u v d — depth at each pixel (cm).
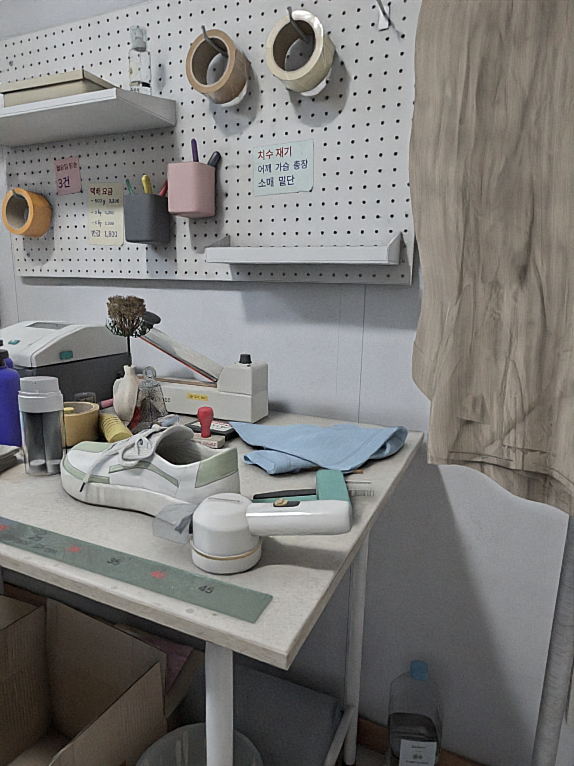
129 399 90.1
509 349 46.9
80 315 121.0
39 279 124.5
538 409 47.2
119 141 104.6
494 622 92.7
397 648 102.2
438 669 99.2
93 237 112.2
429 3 44.5
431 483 92.6
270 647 36.5
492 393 48.4
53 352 91.3
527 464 48.2
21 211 117.4
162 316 110.9
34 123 98.6
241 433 81.7
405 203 83.4
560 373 46.0
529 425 47.5
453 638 96.6
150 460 53.6
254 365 90.6
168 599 41.4
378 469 70.8
